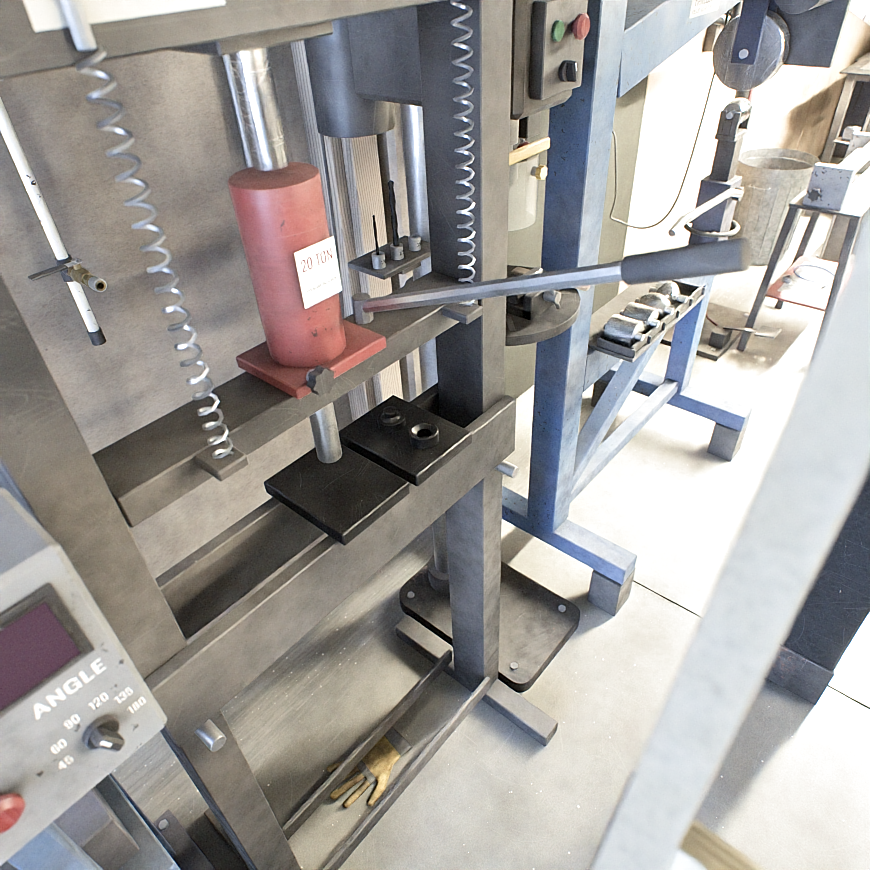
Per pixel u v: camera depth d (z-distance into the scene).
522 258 2.581
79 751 0.594
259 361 0.855
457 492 1.191
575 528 2.070
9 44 0.446
